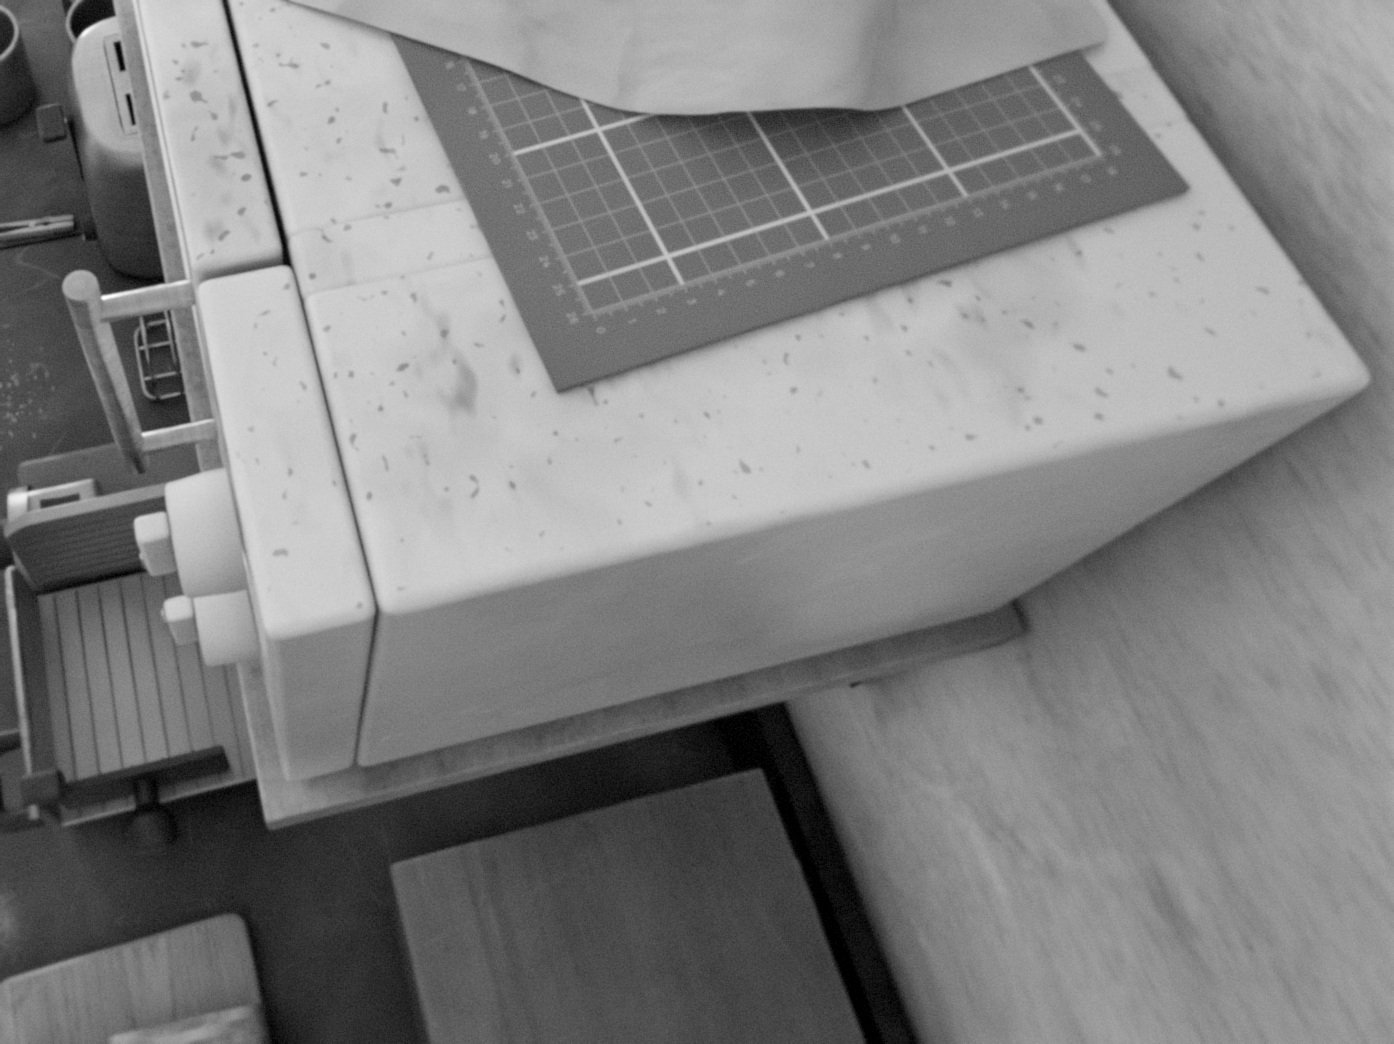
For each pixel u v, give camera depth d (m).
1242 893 0.498
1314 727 0.449
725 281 0.385
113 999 0.855
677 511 0.351
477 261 0.392
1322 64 0.398
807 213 0.398
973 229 0.396
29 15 1.322
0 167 1.223
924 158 0.410
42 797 0.774
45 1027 0.846
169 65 0.433
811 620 0.492
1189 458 0.402
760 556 0.379
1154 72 0.433
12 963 0.879
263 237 0.398
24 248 1.176
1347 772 0.440
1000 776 0.646
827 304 0.382
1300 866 0.467
